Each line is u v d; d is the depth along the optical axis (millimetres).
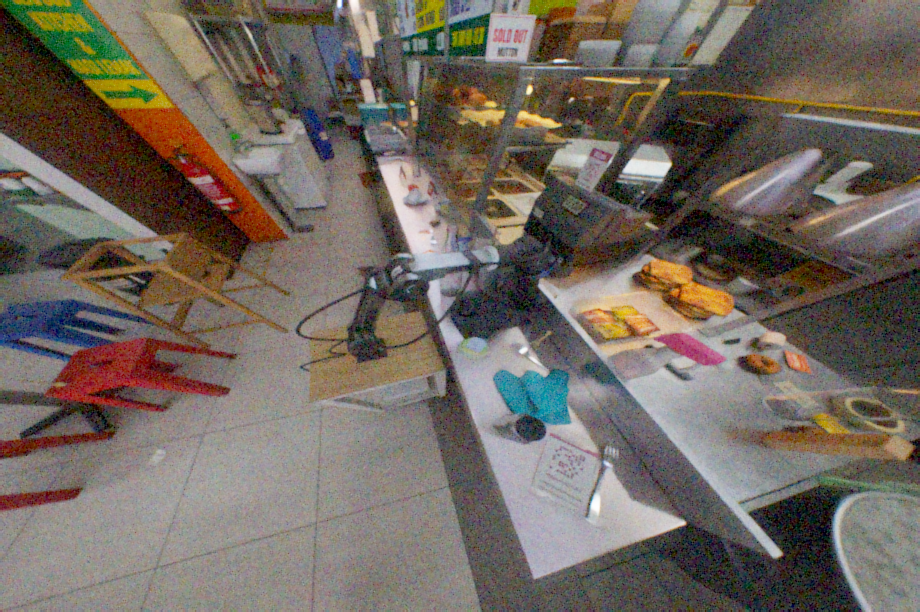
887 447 340
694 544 666
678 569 869
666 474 399
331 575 849
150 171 1519
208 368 1401
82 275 915
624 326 620
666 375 567
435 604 807
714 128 1740
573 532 377
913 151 351
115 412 1224
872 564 438
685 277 740
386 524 944
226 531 924
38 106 1070
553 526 381
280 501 988
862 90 1282
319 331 721
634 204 1604
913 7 1118
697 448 460
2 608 790
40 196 1198
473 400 520
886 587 419
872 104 1267
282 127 2445
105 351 996
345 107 4699
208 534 918
